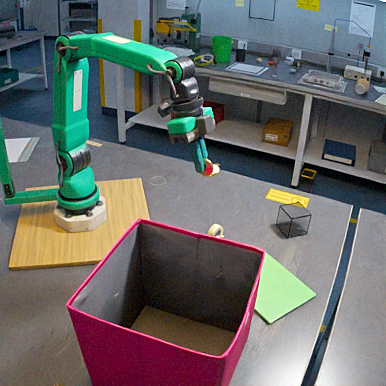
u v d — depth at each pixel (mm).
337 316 960
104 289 736
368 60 3028
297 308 987
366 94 2657
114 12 3663
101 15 3742
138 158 1655
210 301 873
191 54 3146
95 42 856
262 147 3314
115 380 705
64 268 1083
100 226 1231
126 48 820
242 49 3197
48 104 4663
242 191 1463
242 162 3478
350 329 920
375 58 2990
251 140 3423
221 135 3486
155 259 870
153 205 1368
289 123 3466
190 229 1262
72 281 1042
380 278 1077
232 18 3383
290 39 3253
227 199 1415
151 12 3713
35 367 794
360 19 2883
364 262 1139
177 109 814
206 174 896
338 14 2949
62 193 1169
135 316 924
